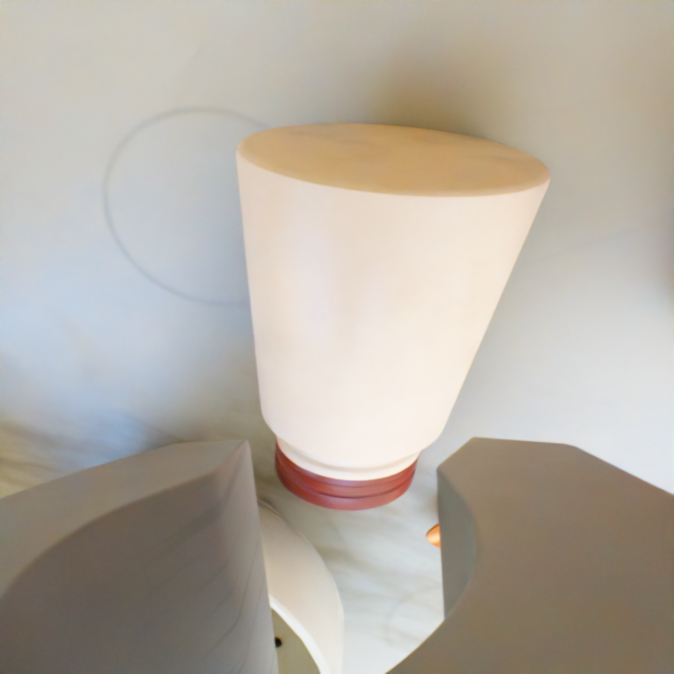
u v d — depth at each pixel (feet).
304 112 0.574
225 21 0.560
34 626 0.194
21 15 0.609
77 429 0.820
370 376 0.472
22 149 0.670
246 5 0.550
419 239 0.398
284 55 0.558
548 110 0.519
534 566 0.180
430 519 0.725
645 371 0.587
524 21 0.498
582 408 0.618
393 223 0.391
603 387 0.604
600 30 0.487
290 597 0.580
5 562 0.197
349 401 0.490
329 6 0.532
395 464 0.573
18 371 0.806
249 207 0.444
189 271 0.676
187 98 0.598
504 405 0.640
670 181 0.517
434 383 0.494
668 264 0.543
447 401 0.528
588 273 0.564
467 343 0.485
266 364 0.519
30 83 0.636
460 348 0.482
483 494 0.239
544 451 0.314
